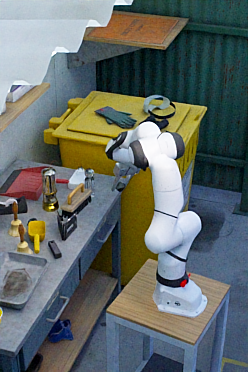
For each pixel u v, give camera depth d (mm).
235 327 3676
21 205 3069
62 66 3895
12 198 3201
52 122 3584
